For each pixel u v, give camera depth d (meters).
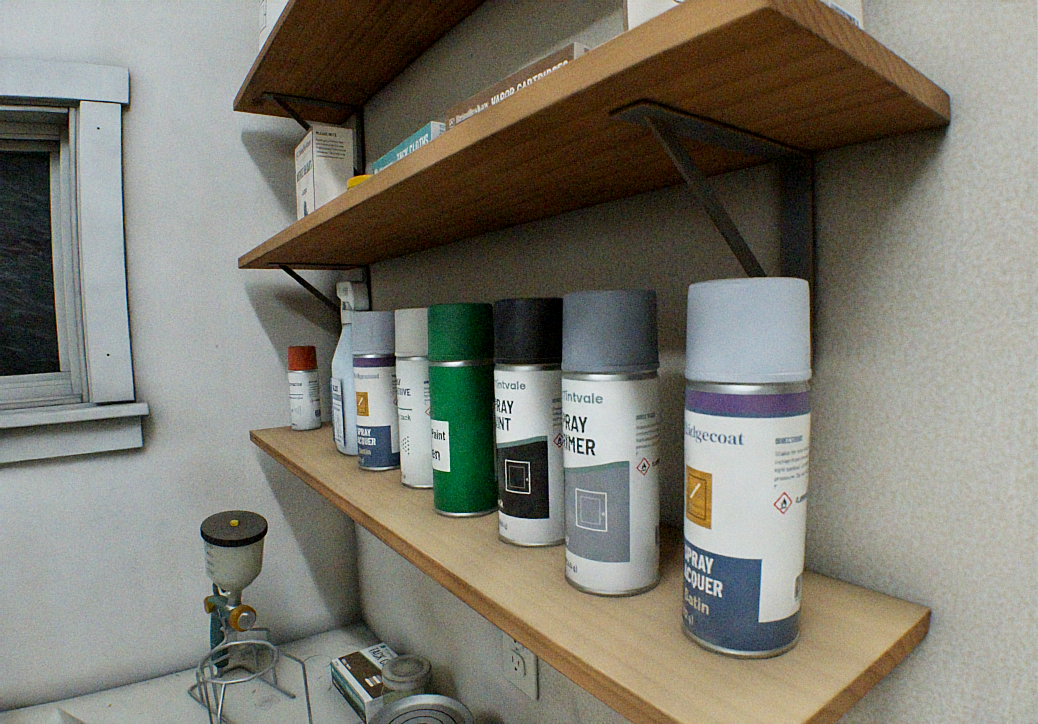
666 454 0.507
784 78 0.252
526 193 0.489
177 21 0.947
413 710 0.700
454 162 0.388
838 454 0.383
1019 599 0.295
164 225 0.971
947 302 0.320
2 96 0.794
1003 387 0.299
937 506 0.332
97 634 0.942
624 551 0.372
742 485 0.290
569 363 0.378
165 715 0.886
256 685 0.985
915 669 0.345
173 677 0.997
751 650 0.297
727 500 0.294
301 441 0.922
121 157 0.922
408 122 0.860
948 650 0.328
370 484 0.661
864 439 0.368
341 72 0.851
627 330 0.359
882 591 0.362
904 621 0.321
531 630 0.344
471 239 0.741
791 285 0.281
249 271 1.061
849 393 0.374
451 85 0.751
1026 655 0.291
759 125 0.320
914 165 0.327
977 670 0.314
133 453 0.968
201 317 1.019
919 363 0.336
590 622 0.345
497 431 0.475
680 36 0.222
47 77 0.826
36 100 0.836
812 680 0.274
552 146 0.358
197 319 1.015
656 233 0.496
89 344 0.903
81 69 0.854
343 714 0.911
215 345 1.036
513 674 0.734
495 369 0.471
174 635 1.019
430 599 0.934
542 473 0.456
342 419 0.800
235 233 1.041
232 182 1.031
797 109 0.292
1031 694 0.287
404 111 0.869
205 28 0.976
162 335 0.984
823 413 0.390
